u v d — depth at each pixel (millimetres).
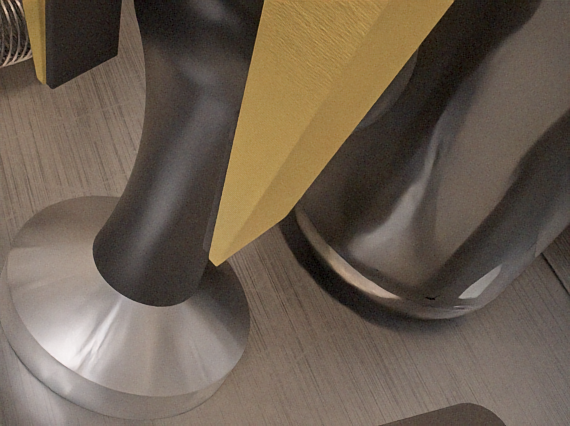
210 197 148
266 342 197
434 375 213
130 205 158
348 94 96
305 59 88
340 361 203
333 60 85
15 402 159
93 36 141
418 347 218
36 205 195
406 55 100
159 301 166
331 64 86
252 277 210
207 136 134
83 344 161
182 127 136
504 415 214
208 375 171
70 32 136
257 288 208
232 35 118
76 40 138
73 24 135
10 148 204
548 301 257
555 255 268
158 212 153
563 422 222
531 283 260
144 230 157
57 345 160
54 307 163
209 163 140
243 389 185
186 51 121
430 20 94
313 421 187
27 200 195
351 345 208
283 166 104
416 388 208
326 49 85
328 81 88
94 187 207
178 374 166
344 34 82
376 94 107
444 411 201
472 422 203
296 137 97
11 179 197
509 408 217
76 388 161
